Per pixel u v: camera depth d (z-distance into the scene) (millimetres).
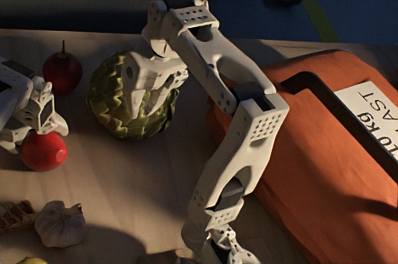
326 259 939
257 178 847
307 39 2233
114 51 1168
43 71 1044
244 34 2164
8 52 1103
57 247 907
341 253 926
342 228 925
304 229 959
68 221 890
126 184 1000
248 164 810
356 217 923
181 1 839
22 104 804
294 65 1069
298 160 968
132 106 926
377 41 2327
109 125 1004
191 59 802
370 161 969
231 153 779
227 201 848
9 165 968
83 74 1116
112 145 1039
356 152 974
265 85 792
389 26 2401
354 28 2339
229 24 2176
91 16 1390
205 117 1127
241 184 853
